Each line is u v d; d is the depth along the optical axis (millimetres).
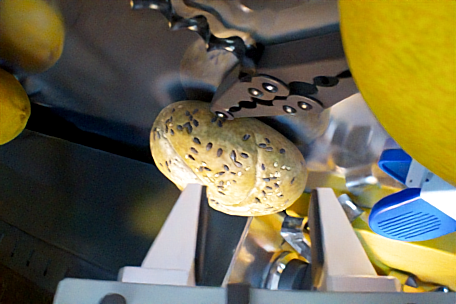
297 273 504
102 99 462
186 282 151
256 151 324
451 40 79
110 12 286
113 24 300
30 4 319
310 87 246
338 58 203
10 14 350
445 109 84
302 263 513
